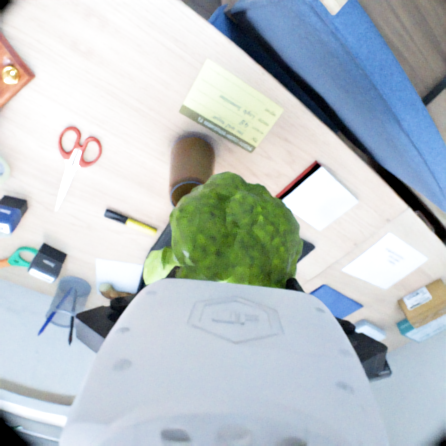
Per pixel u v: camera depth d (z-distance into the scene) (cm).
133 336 9.1
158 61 35.6
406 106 24.7
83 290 66.7
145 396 6.4
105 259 60.2
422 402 102.7
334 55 23.7
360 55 21.5
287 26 26.7
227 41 34.8
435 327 97.1
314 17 20.5
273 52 41.7
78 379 60.8
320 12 19.4
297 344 9.5
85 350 66.5
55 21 30.4
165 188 49.3
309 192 51.9
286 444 5.5
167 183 48.7
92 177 46.3
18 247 55.3
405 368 115.7
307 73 34.7
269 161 47.7
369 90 24.9
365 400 7.1
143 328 9.6
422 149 28.4
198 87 38.3
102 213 51.6
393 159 37.3
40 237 54.1
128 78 36.5
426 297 81.2
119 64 35.2
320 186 51.2
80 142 41.8
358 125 37.9
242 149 45.7
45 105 37.3
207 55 35.7
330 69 27.1
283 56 37.9
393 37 99.2
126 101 38.6
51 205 49.1
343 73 25.6
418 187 41.0
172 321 10.2
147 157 44.9
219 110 40.8
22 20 29.4
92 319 13.5
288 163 48.4
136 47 34.1
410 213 60.1
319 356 8.9
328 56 24.8
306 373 7.9
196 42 34.5
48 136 40.5
